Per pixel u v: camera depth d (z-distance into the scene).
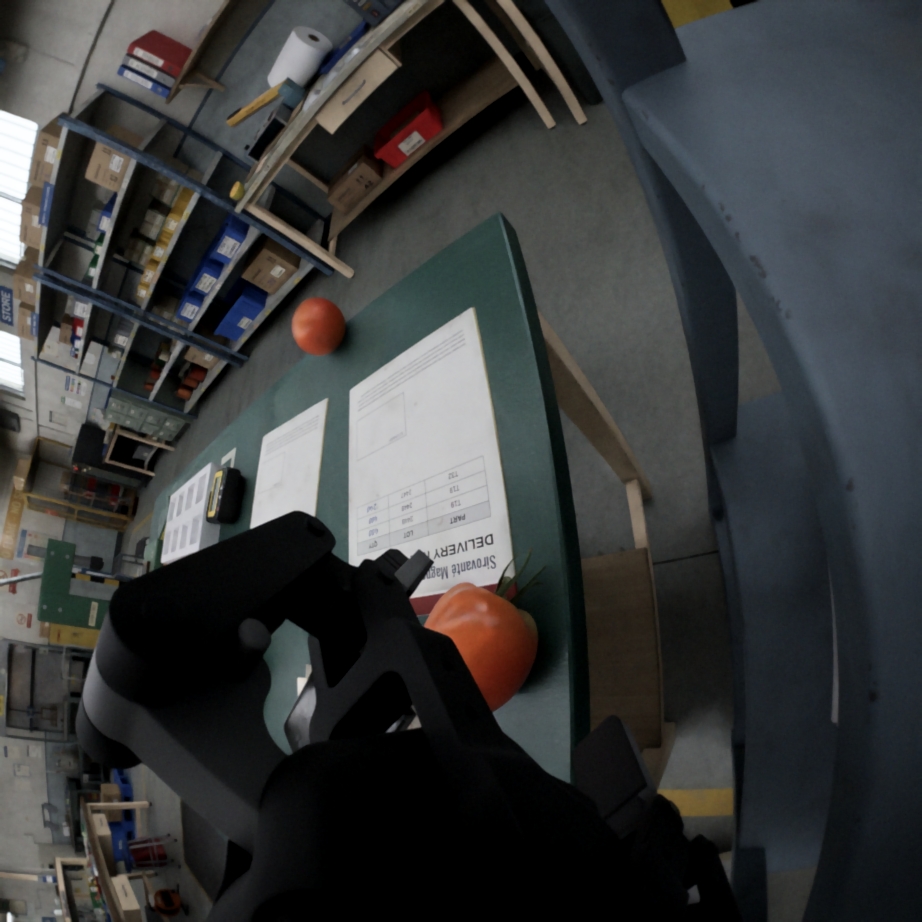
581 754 0.113
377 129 1.786
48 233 1.750
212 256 2.113
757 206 0.058
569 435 0.982
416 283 0.348
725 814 0.488
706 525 0.691
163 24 1.029
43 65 0.939
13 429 4.616
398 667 0.061
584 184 1.075
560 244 1.112
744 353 0.673
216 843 1.858
